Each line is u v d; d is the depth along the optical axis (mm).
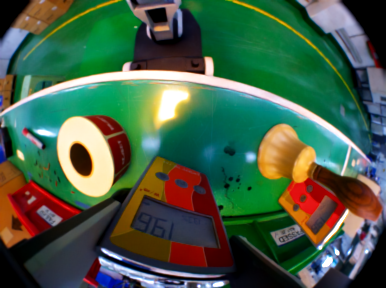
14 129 119
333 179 50
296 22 529
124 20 634
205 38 728
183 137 138
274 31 646
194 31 578
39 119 123
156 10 283
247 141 140
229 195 161
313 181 114
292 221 147
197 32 581
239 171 151
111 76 116
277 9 512
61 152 95
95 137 92
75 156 106
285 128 126
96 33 644
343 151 148
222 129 136
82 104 124
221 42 736
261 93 124
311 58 677
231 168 149
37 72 635
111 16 594
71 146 95
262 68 786
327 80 726
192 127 135
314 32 505
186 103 128
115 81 119
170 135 138
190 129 136
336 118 862
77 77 769
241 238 59
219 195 160
